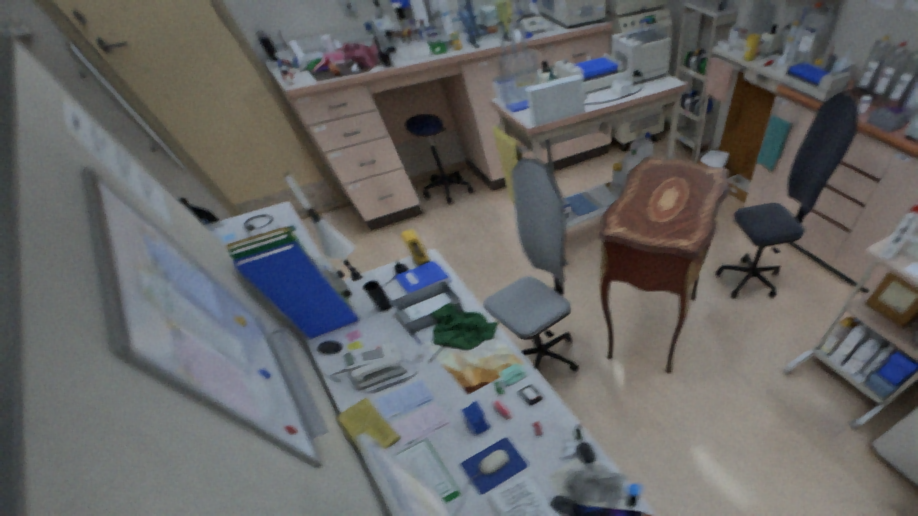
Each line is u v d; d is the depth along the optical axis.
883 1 2.224
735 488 1.986
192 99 2.336
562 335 2.369
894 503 1.963
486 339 1.456
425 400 1.313
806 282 2.797
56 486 0.368
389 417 1.276
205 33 2.196
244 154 2.625
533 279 2.049
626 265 1.766
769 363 2.409
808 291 2.749
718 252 2.949
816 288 2.767
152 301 0.686
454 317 1.447
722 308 2.645
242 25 2.252
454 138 3.261
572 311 2.601
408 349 1.425
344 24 2.469
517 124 2.082
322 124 2.380
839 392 2.307
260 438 0.758
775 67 2.626
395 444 1.228
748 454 2.086
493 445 1.230
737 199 3.316
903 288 1.810
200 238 1.149
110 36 2.038
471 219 3.095
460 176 3.329
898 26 2.231
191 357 0.690
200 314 0.823
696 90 3.450
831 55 2.482
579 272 2.801
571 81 1.973
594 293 2.694
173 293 0.773
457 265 2.812
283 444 0.808
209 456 0.591
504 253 2.891
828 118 2.005
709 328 2.548
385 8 2.519
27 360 0.419
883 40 2.156
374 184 2.753
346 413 1.270
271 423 0.812
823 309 2.660
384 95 2.799
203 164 2.552
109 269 0.626
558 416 1.292
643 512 1.132
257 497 0.635
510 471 1.186
